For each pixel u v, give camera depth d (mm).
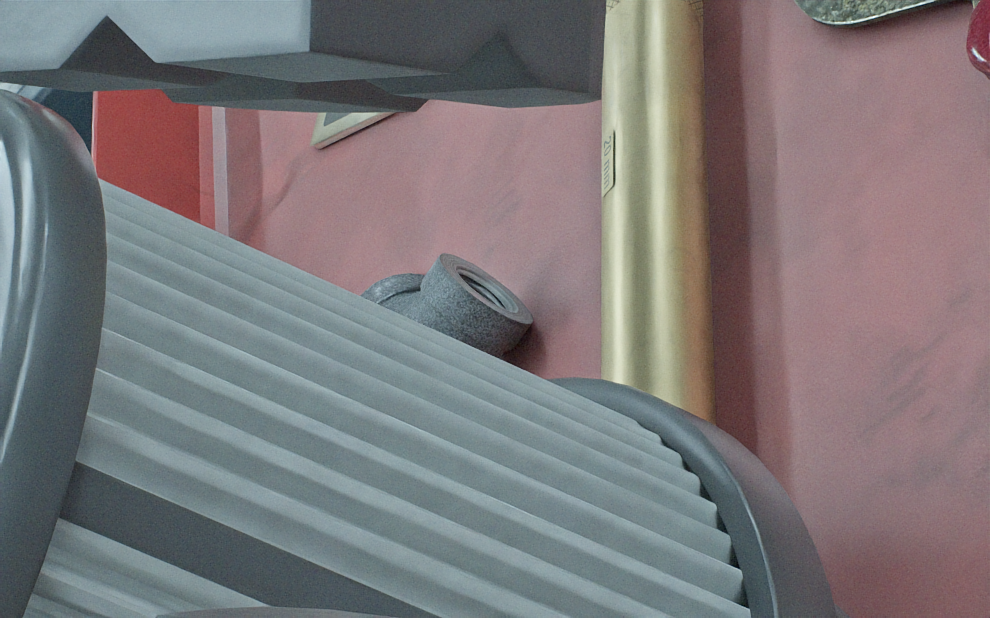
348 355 282
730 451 323
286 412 263
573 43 76
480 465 282
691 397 384
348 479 263
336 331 287
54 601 240
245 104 85
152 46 70
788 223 407
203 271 277
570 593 281
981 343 357
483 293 459
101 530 240
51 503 231
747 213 417
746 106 432
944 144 384
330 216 542
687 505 311
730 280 413
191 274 270
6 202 255
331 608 254
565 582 279
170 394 257
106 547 242
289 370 273
